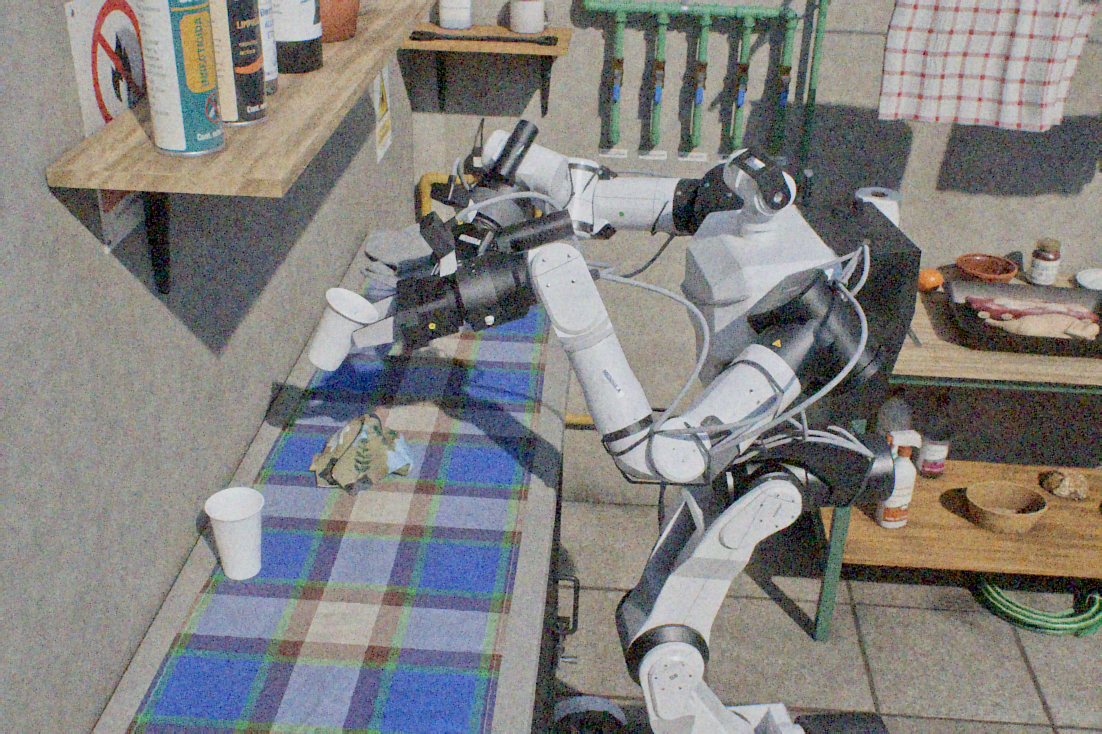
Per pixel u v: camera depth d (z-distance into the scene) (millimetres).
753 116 2929
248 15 1166
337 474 1648
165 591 1450
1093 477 3224
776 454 1846
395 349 2025
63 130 1121
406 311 1406
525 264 1428
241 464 1699
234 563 1451
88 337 1198
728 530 1873
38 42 1064
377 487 1655
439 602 1440
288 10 1359
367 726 1258
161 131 1110
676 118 2944
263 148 1147
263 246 1778
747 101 2913
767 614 3067
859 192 2884
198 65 1086
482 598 1449
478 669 1339
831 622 3046
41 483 1115
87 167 1084
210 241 1544
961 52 2425
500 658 1356
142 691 1296
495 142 1770
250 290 1726
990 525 2979
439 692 1306
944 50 2414
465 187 1775
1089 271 3016
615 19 2789
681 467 1424
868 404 1789
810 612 3078
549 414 1848
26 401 1077
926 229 3037
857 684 2848
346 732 1250
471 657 1356
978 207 3001
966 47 2419
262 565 1495
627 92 2921
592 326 1408
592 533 3358
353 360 1986
